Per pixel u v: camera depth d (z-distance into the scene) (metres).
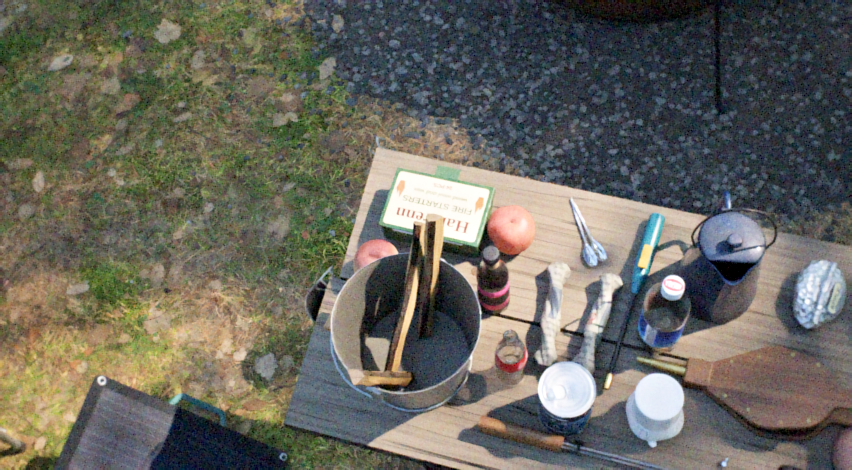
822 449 1.611
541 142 2.805
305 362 1.738
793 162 2.721
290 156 2.842
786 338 1.697
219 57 3.012
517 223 1.745
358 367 1.670
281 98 2.931
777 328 1.706
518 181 1.866
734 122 2.790
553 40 2.952
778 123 2.779
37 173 2.875
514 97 2.877
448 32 2.995
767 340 1.698
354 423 1.684
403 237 1.805
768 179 2.703
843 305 1.716
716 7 2.640
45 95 2.996
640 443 1.636
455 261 1.803
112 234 2.772
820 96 2.804
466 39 2.979
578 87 2.877
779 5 2.953
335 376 1.723
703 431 1.638
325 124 2.879
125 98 2.968
